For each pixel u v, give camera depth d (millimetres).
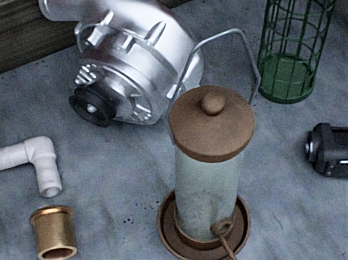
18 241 705
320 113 774
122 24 668
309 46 838
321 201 704
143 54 675
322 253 668
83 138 780
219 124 507
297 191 714
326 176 713
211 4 898
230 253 630
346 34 846
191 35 685
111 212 717
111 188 735
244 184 724
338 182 716
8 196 740
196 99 526
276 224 692
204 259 669
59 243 651
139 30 663
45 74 846
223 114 510
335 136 710
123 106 714
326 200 704
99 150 768
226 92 533
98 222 711
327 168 698
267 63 816
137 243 692
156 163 750
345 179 717
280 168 733
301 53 832
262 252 674
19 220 720
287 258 668
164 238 680
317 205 701
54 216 667
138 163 752
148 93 673
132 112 714
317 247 672
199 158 510
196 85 726
